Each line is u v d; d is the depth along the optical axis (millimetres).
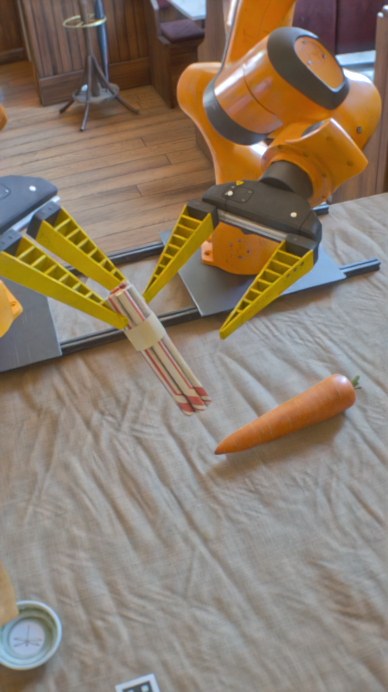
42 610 814
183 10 3259
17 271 563
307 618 806
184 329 1222
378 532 890
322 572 853
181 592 845
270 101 727
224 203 691
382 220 1448
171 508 943
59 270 579
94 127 3943
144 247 1387
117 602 838
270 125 775
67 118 4081
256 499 946
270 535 900
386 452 990
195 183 3349
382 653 762
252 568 865
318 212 1468
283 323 1218
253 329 1211
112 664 774
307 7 2770
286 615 811
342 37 2919
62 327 1247
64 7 3869
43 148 3784
